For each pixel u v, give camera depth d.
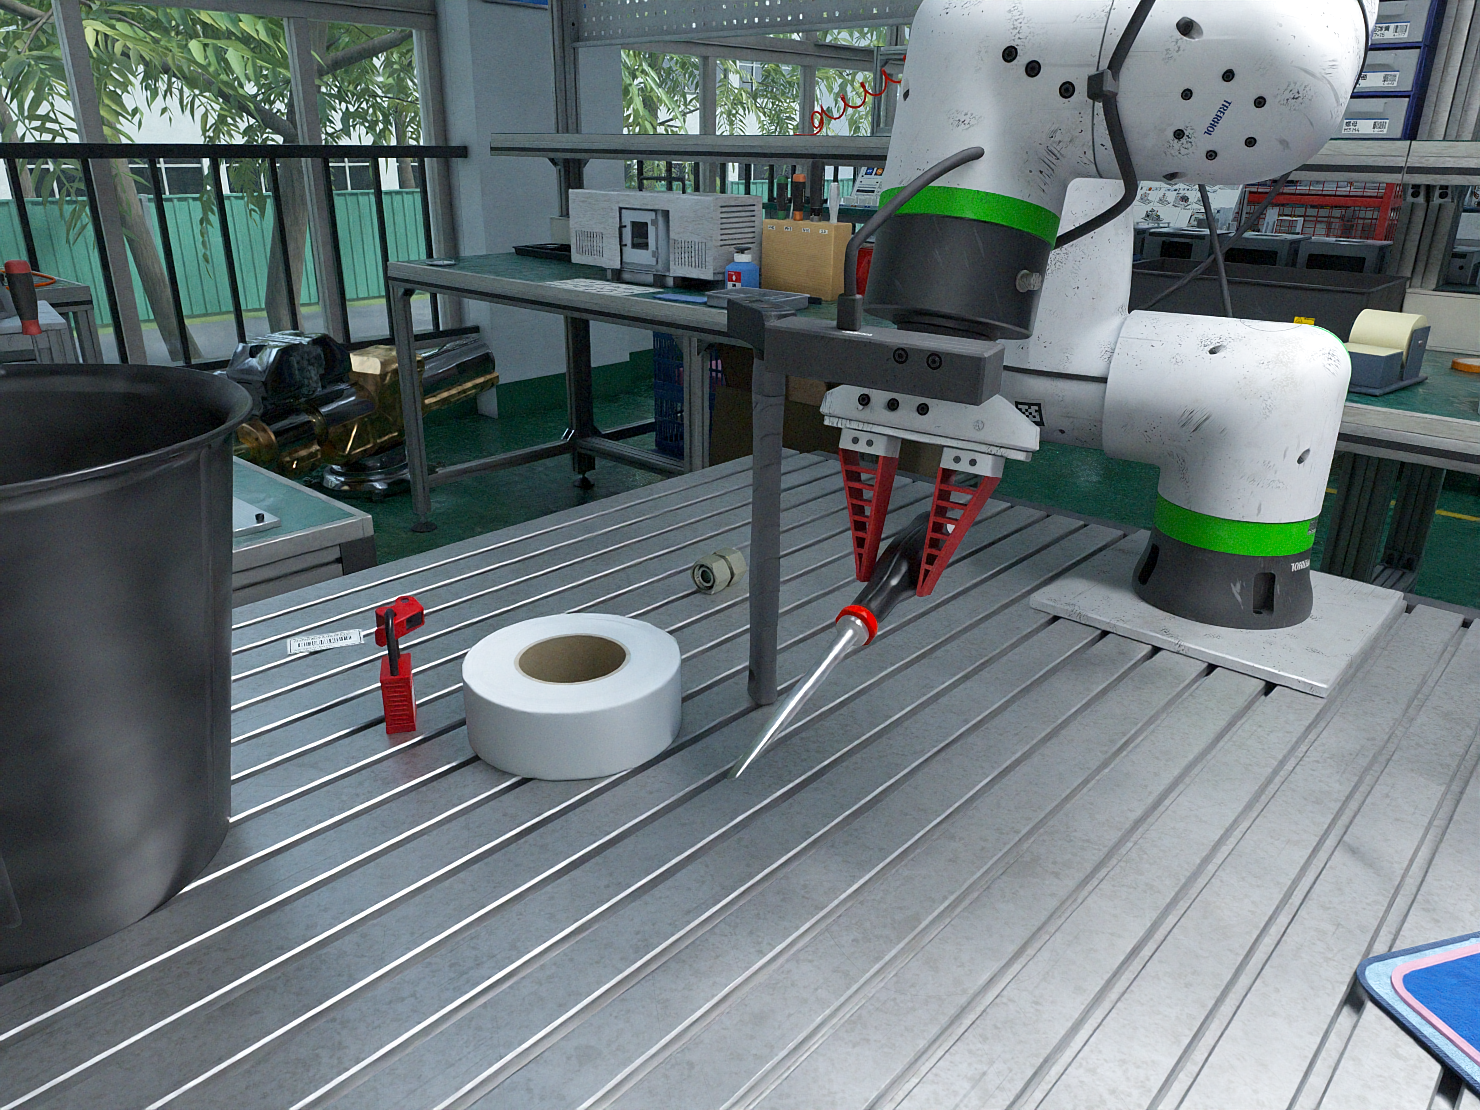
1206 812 0.688
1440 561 3.121
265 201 10.585
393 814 0.675
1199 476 0.912
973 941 0.574
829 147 2.354
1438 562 3.113
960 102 0.561
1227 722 0.798
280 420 3.219
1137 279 1.885
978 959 0.561
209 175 9.981
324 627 0.931
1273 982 0.548
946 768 0.733
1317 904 0.605
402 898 0.606
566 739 0.700
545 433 4.353
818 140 2.370
